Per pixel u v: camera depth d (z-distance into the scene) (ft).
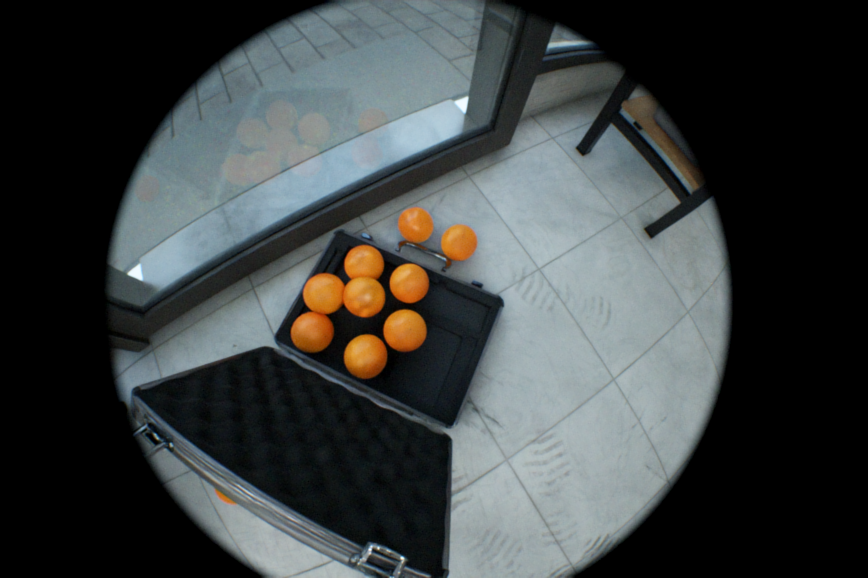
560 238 2.140
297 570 1.521
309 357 1.751
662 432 1.761
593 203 2.232
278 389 1.383
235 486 0.771
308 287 1.629
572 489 1.678
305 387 1.507
